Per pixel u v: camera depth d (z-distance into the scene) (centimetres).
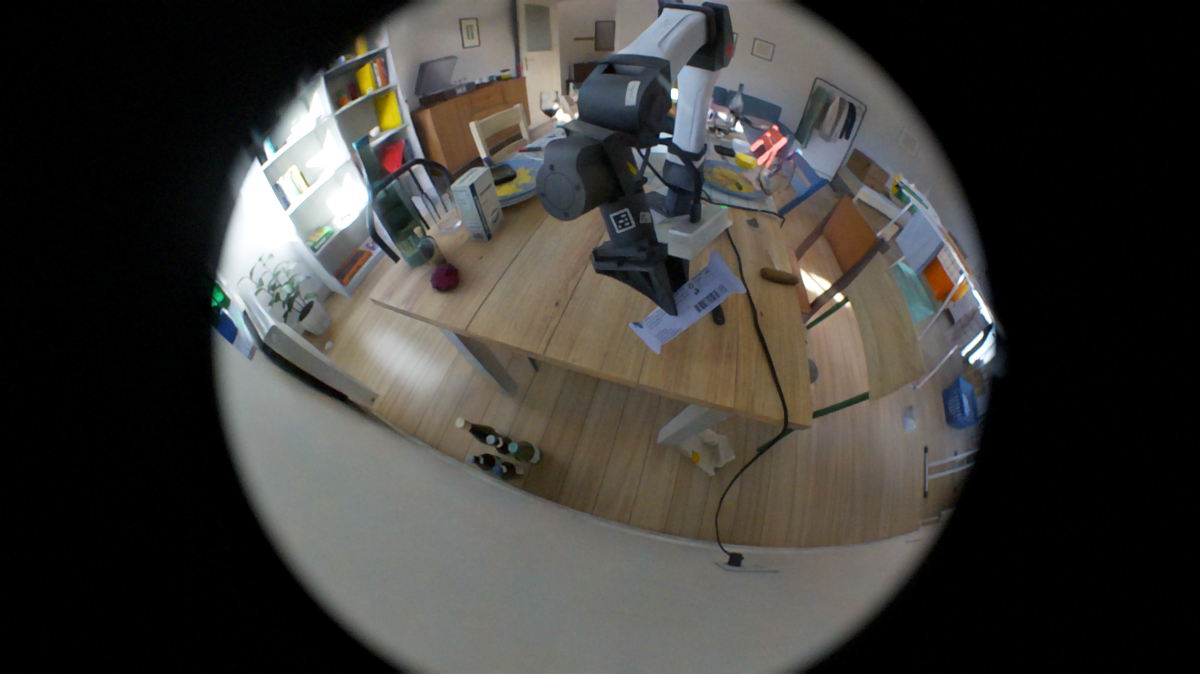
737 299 46.0
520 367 118.3
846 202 67.3
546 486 92.3
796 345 40.9
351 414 66.0
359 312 133.1
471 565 21.7
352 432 47.6
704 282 28.7
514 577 23.0
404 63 106.3
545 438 102.1
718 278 27.8
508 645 10.5
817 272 164.1
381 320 130.1
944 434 89.7
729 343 40.8
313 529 10.0
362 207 126.5
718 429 105.3
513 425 104.3
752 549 71.2
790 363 39.0
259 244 69.9
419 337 124.9
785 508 85.7
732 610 22.7
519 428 103.8
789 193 235.7
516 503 67.8
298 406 33.5
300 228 100.1
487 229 50.8
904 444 93.2
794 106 230.5
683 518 86.6
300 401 37.2
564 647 12.2
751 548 73.4
